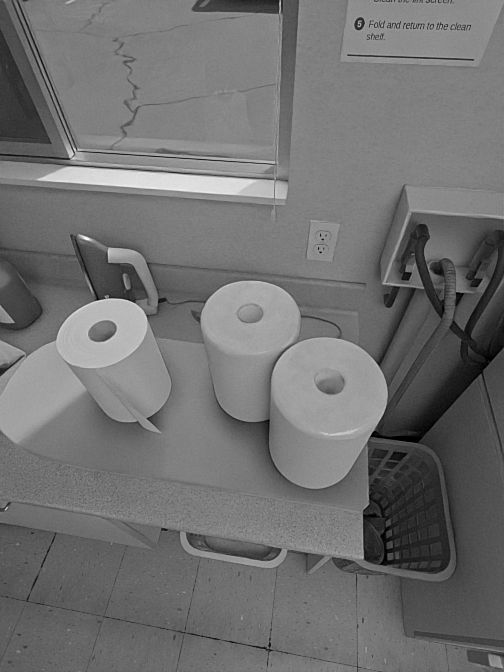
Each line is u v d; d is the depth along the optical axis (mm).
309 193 786
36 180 841
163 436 704
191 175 846
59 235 993
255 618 1325
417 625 1185
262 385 592
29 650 1278
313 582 1390
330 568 1417
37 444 696
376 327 1095
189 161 861
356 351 520
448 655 1259
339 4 541
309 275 971
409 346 1032
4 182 858
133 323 618
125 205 883
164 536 1490
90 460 677
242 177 839
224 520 707
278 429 521
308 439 467
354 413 462
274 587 1381
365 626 1309
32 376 789
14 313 954
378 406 468
